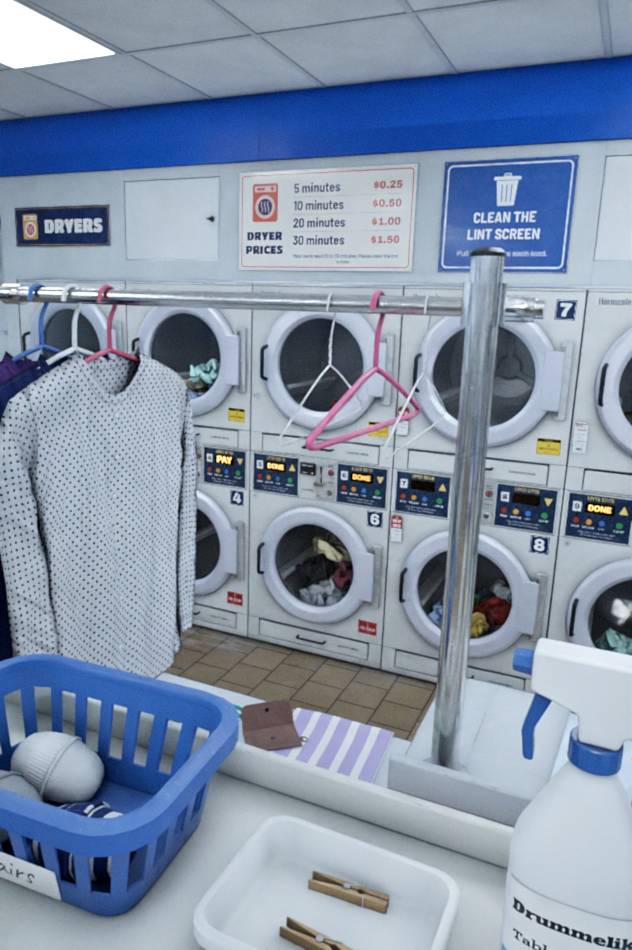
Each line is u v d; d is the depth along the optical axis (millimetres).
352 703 3426
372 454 3517
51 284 4148
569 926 465
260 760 762
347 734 1621
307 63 2956
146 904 614
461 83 3011
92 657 1240
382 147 3199
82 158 3875
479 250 664
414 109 3110
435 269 3218
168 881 640
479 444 702
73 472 1129
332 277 3428
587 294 3062
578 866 457
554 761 832
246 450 3828
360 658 3779
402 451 3453
